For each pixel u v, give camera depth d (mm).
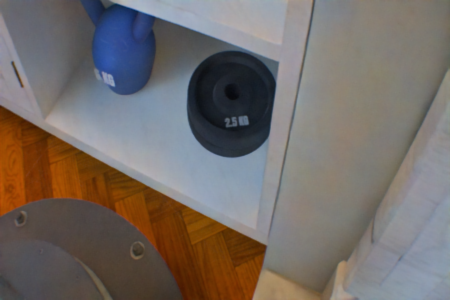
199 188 626
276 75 742
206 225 718
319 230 511
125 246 648
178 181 632
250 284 664
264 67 690
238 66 704
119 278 620
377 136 360
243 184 629
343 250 516
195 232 711
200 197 618
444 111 262
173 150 661
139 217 726
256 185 628
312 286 629
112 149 662
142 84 711
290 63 356
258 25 360
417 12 263
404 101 319
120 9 654
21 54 589
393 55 297
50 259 535
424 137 300
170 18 387
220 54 706
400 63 298
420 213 335
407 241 370
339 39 312
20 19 566
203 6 374
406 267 391
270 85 670
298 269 611
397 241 377
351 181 419
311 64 343
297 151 428
